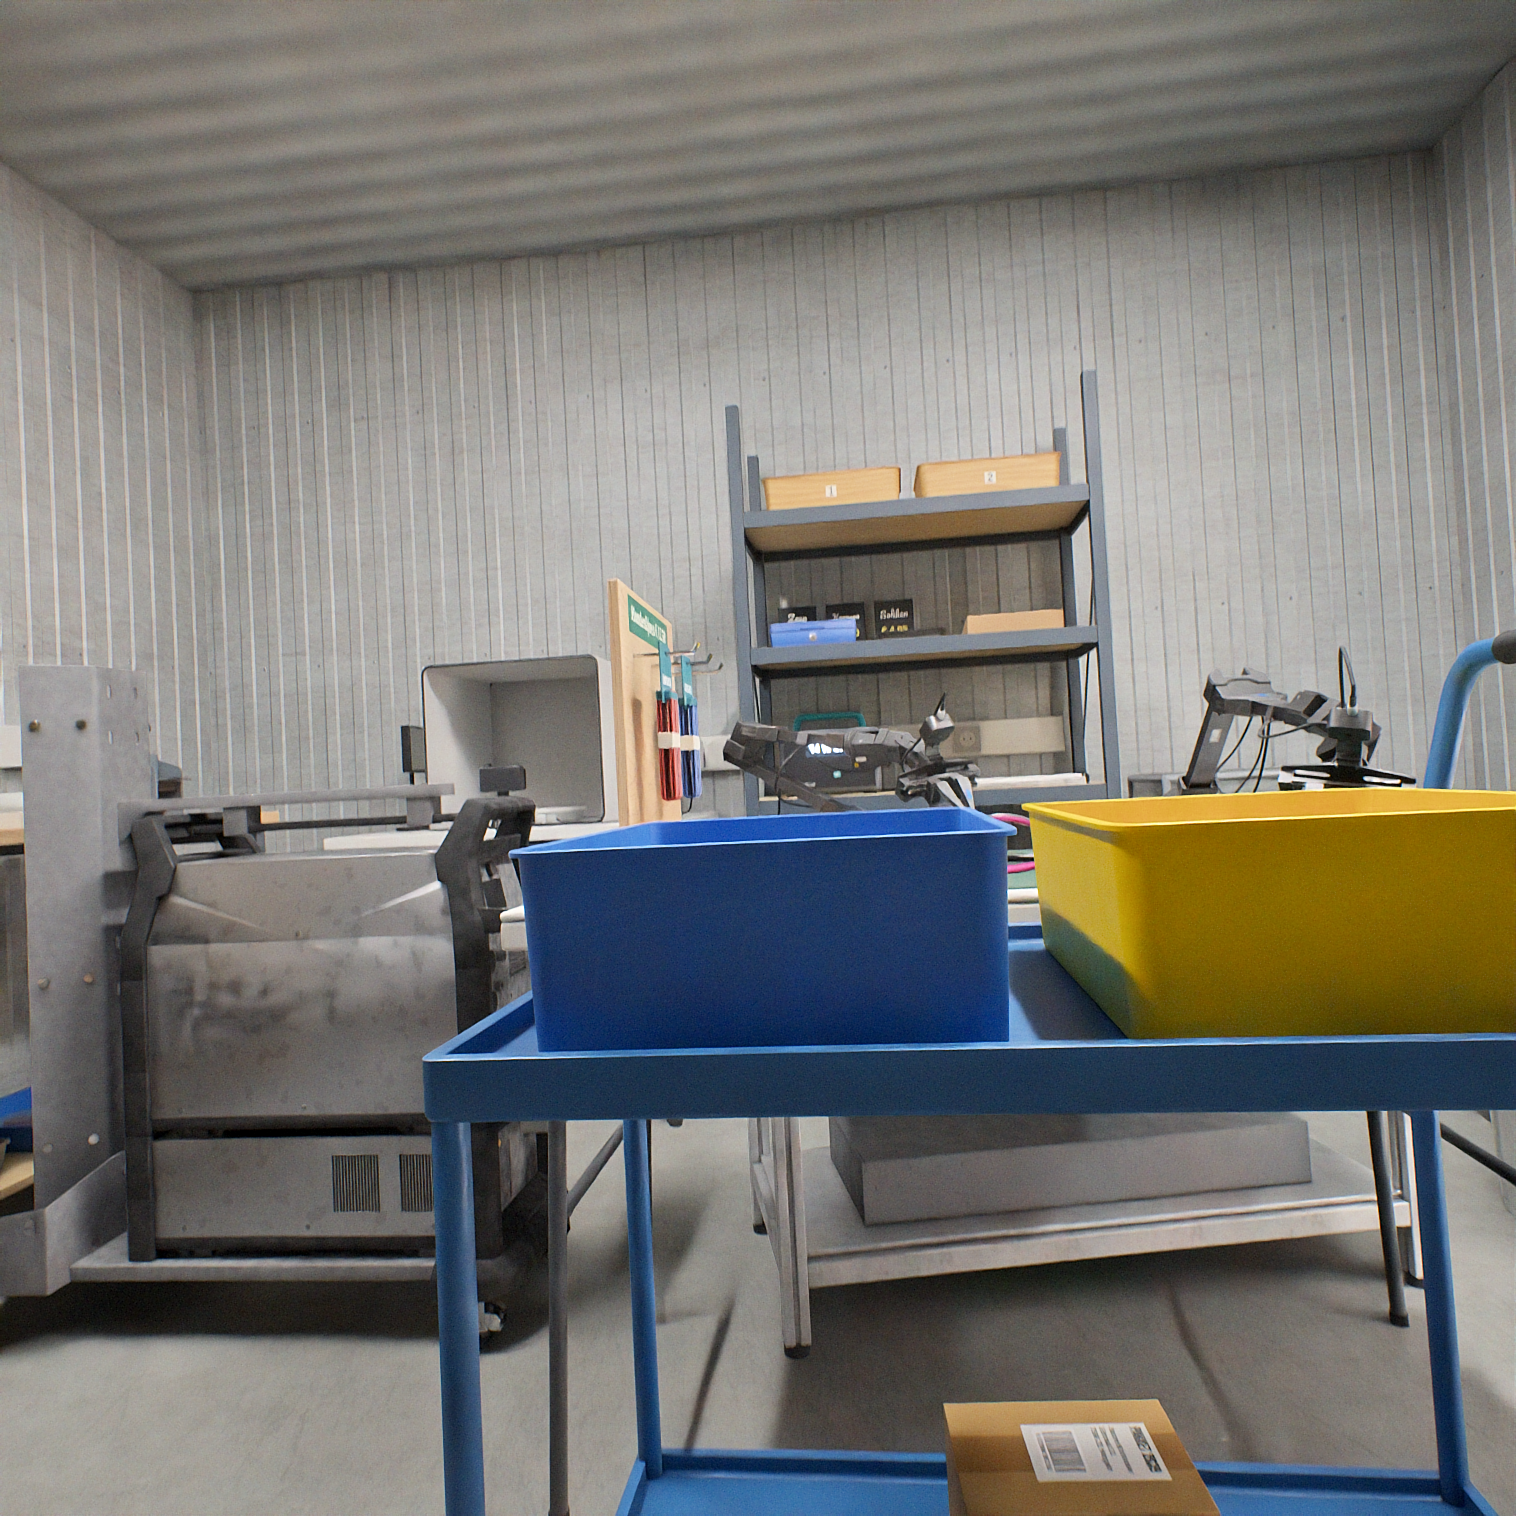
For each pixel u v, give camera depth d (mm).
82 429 3165
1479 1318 1619
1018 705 3353
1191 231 3326
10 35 2481
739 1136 2593
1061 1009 763
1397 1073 578
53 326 3079
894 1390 1502
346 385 3648
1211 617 3292
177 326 3639
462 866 1721
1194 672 3295
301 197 3181
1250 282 3296
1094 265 3360
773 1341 1647
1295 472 3267
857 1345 1623
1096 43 2689
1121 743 3316
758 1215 2029
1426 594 3219
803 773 2993
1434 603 3216
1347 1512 988
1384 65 2846
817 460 3449
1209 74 2837
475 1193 1682
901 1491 1043
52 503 3038
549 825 2872
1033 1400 1463
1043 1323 1660
